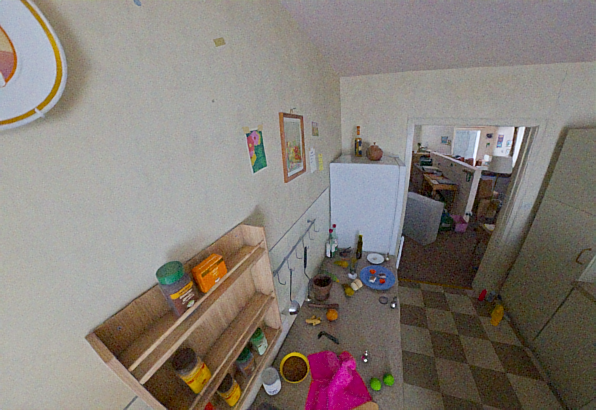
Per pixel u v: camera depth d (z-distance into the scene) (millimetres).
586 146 1019
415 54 1163
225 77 450
